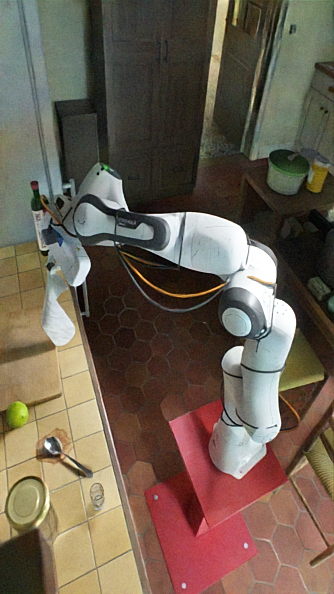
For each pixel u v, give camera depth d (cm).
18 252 154.2
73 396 115.2
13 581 21.2
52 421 109.5
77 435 107.5
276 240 209.2
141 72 265.8
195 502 161.0
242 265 75.4
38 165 141.4
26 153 136.7
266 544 175.8
